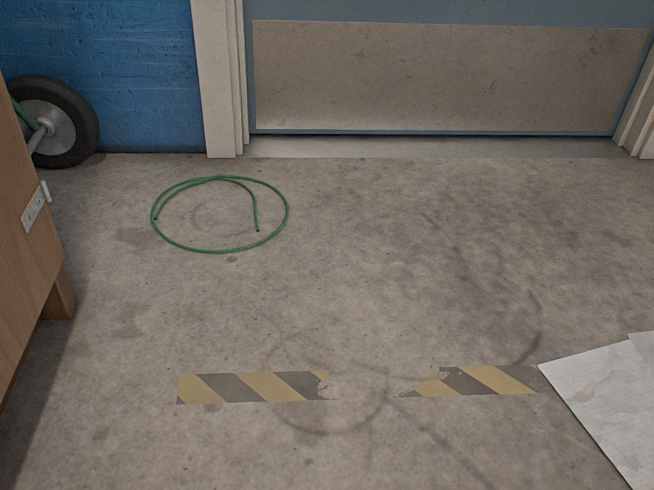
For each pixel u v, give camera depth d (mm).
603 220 1120
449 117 1310
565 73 1256
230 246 1009
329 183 1179
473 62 1225
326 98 1258
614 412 774
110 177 1160
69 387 767
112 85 1128
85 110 1090
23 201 659
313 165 1230
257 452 706
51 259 737
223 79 1117
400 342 854
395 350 842
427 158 1274
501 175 1233
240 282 939
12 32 1048
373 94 1259
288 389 780
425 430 741
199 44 1069
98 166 1190
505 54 1218
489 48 1207
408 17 1153
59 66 1095
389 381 798
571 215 1129
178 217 1067
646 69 1242
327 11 1135
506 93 1279
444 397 782
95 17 1040
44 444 702
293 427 735
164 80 1128
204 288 925
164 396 763
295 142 1294
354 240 1038
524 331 883
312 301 913
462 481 689
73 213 1063
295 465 695
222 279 943
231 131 1194
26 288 664
